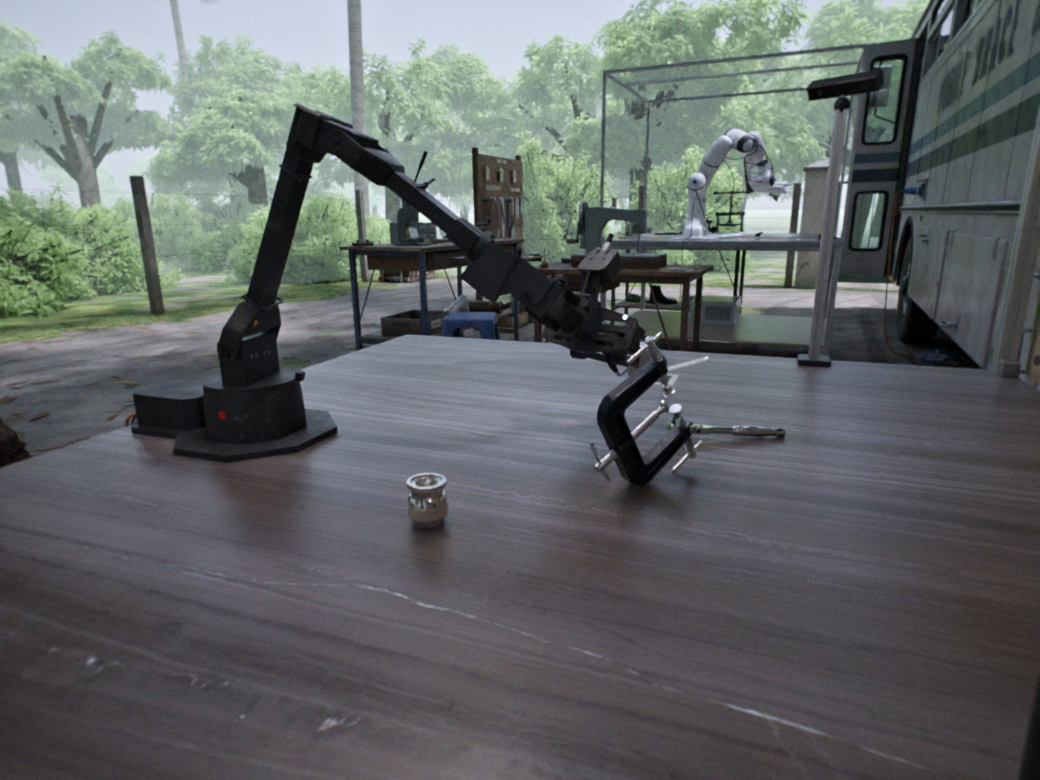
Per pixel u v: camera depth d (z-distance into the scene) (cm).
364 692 42.4
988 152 277.6
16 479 77.8
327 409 104.2
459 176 1901.0
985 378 119.3
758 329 448.0
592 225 333.8
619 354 87.9
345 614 50.7
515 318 533.1
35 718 40.8
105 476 78.3
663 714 40.3
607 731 39.1
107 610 51.7
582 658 45.4
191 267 1315.9
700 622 49.3
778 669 44.2
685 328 312.2
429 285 968.0
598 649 46.3
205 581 55.5
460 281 545.9
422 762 37.0
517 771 36.4
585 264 88.8
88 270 902.6
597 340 87.8
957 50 379.0
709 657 45.4
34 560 59.4
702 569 56.5
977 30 329.7
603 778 35.9
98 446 88.5
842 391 111.7
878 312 667.4
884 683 42.9
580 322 85.8
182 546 61.5
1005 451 83.6
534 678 43.5
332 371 129.6
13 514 68.7
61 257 774.3
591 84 1701.9
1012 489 72.3
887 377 120.7
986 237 256.5
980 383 116.0
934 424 94.2
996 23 289.4
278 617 50.4
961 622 49.2
